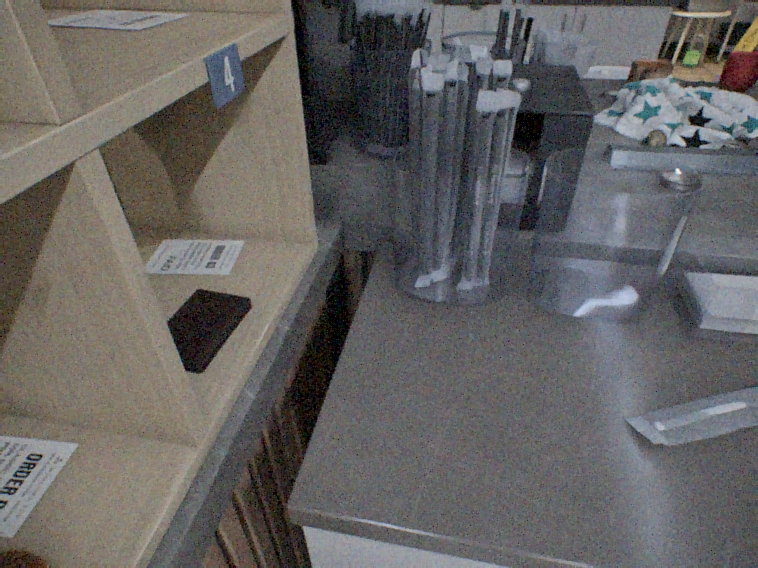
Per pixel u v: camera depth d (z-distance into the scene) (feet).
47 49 0.753
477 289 2.059
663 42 17.146
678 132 3.098
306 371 2.551
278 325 1.848
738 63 3.846
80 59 1.148
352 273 2.807
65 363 1.227
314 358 2.673
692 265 2.240
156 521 1.201
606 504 1.315
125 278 0.988
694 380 1.652
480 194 1.664
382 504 1.322
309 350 2.562
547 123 2.039
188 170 2.077
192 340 1.641
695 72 15.197
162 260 2.089
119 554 1.141
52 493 1.263
